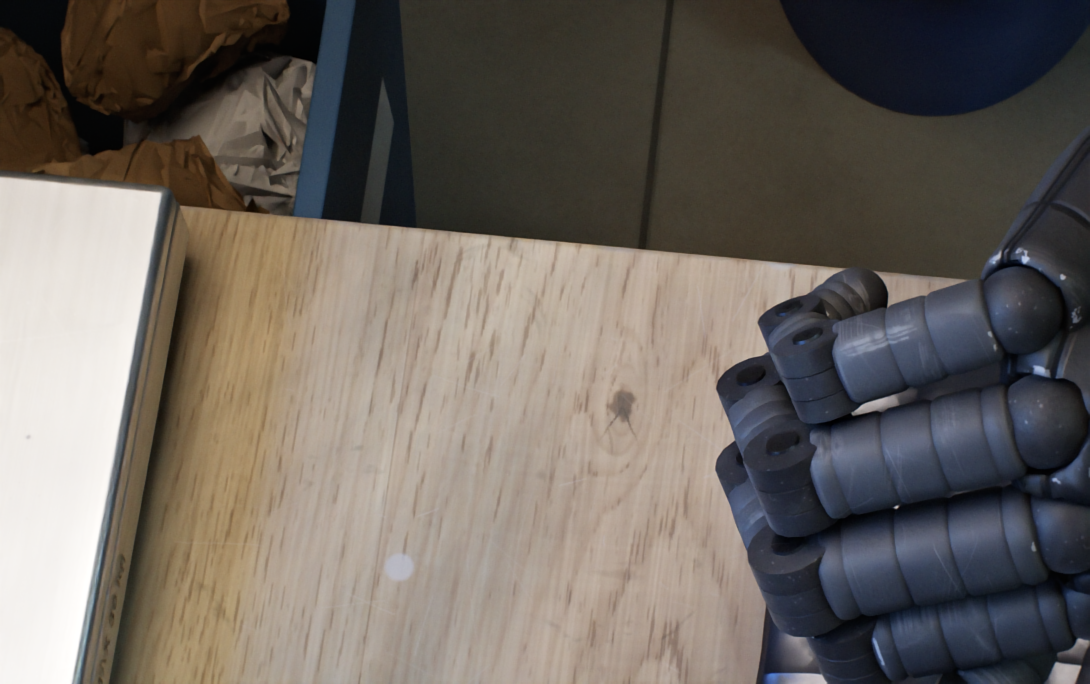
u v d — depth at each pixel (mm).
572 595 861
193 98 1519
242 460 880
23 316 847
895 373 438
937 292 439
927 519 447
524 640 857
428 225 1874
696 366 887
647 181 1881
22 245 856
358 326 895
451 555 867
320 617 861
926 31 1766
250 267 903
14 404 837
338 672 855
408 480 876
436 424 883
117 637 861
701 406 882
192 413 886
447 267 902
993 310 433
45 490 827
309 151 1229
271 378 890
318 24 1591
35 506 826
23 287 851
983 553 443
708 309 894
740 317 893
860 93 1891
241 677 855
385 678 854
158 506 875
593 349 890
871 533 449
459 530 870
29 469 830
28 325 846
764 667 835
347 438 882
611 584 862
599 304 896
